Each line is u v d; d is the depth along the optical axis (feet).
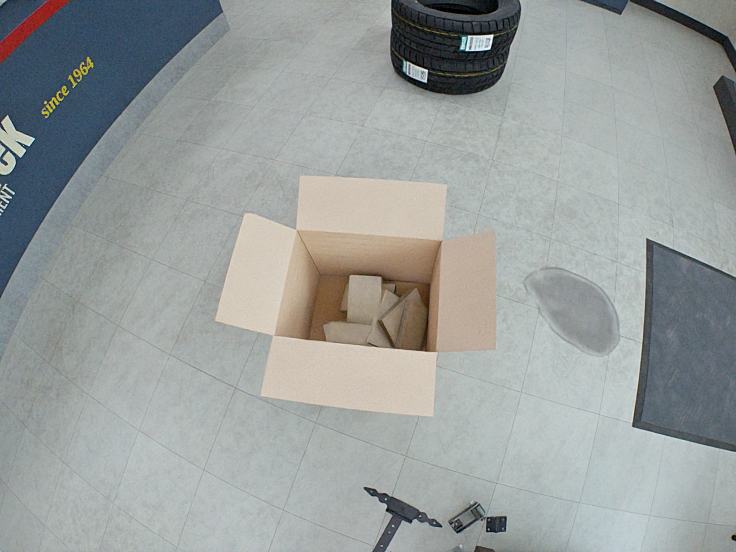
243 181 4.466
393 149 4.633
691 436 3.149
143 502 2.949
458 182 4.420
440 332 2.603
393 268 3.574
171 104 5.198
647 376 3.427
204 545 2.825
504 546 2.863
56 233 4.091
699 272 3.912
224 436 3.271
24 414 3.205
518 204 4.300
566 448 3.211
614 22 6.427
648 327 3.659
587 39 5.979
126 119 4.703
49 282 3.928
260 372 3.532
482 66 4.553
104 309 3.781
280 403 3.415
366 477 3.150
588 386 3.446
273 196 4.359
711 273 3.906
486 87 5.019
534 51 5.661
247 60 5.578
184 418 3.324
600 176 4.511
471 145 4.669
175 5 4.561
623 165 4.610
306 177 2.879
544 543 2.852
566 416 3.336
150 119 5.079
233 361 3.571
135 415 3.308
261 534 2.907
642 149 4.761
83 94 3.756
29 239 3.651
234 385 3.474
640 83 5.471
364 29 5.870
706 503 2.846
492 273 2.508
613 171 4.556
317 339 3.656
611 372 3.493
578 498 3.008
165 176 4.556
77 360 3.519
